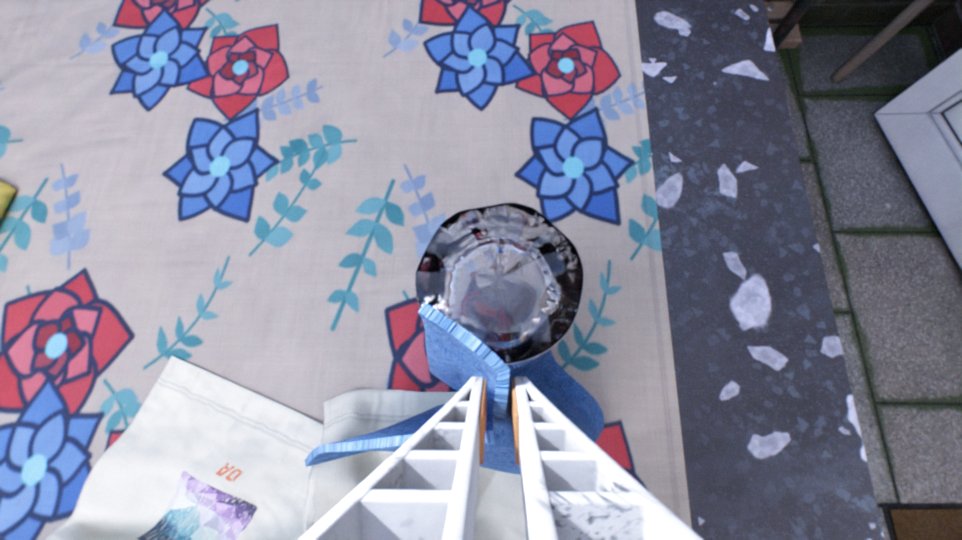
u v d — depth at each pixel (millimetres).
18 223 348
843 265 1118
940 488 959
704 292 313
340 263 328
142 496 279
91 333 318
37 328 321
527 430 95
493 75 376
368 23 398
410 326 312
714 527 269
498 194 341
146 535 268
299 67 385
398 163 353
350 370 304
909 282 1099
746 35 381
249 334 314
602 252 324
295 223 340
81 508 280
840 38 1333
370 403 292
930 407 1009
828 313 306
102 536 267
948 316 1070
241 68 387
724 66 372
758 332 304
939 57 1299
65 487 287
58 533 268
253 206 345
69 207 350
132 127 372
